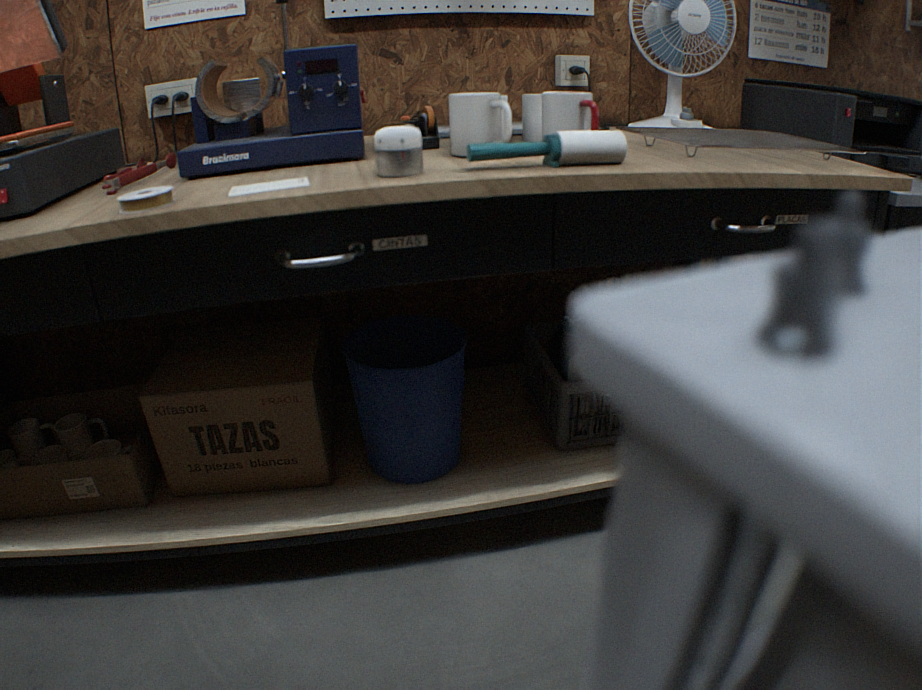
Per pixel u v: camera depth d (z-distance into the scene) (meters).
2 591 1.036
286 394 1.044
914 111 1.112
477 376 1.539
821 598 0.223
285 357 1.122
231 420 1.050
